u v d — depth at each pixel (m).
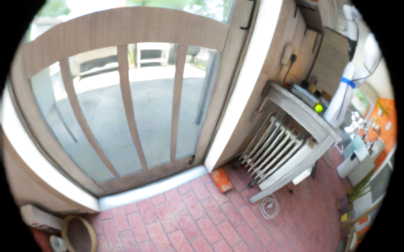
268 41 0.306
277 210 0.722
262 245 0.495
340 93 0.241
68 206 0.307
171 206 0.682
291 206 0.740
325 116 0.341
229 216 0.682
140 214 0.586
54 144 0.212
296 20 0.280
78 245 0.205
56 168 0.239
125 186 0.636
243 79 0.464
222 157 0.806
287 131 0.599
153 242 0.466
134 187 0.702
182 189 0.794
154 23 0.213
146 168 0.626
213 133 0.733
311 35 0.413
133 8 0.154
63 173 0.276
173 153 0.665
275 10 0.216
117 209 0.555
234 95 0.534
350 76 0.161
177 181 0.828
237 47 0.389
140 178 0.662
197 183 0.852
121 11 0.144
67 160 0.282
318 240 0.364
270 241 0.511
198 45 0.320
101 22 0.135
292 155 0.610
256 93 0.475
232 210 0.719
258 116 0.647
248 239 0.544
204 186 0.842
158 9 0.187
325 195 0.791
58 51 0.098
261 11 0.261
